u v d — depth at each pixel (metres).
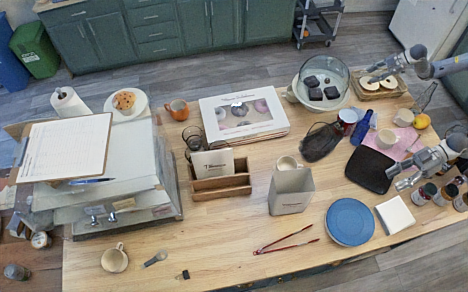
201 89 2.712
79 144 0.780
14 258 1.153
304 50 3.026
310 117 1.359
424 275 1.790
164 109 1.389
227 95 1.336
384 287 1.762
